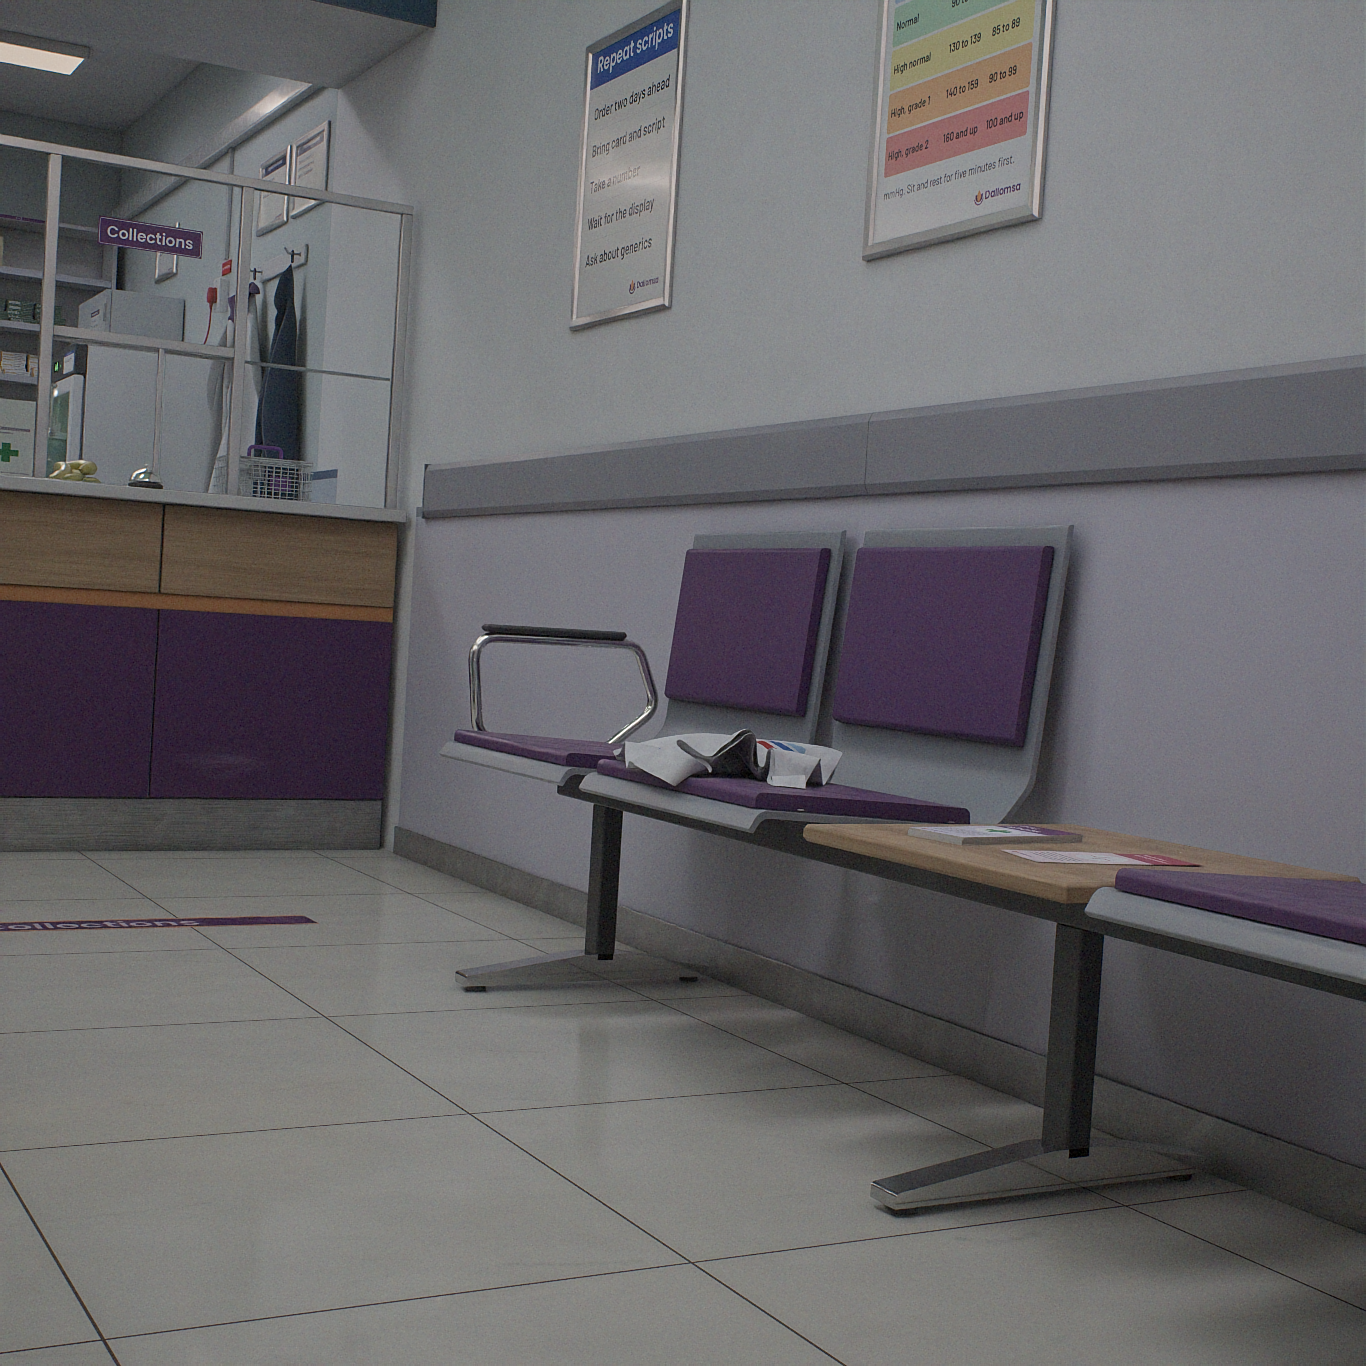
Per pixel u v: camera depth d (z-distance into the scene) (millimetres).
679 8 3786
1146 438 2539
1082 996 2253
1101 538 2638
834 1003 3161
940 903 2929
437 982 3324
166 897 4064
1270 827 2346
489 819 4479
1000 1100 2721
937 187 2999
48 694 4614
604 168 4061
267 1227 1976
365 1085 2583
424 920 3974
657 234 3834
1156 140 2573
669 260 3773
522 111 4473
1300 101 2350
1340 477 2271
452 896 4330
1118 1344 1793
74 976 3184
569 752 2952
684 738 2896
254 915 3904
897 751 2921
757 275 3490
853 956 3131
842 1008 3140
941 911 2926
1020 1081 2734
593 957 3366
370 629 5012
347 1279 1839
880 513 3112
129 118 8083
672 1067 2798
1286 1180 2292
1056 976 2283
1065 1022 2265
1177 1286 1968
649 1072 2759
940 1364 1717
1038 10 2795
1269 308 2382
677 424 3739
